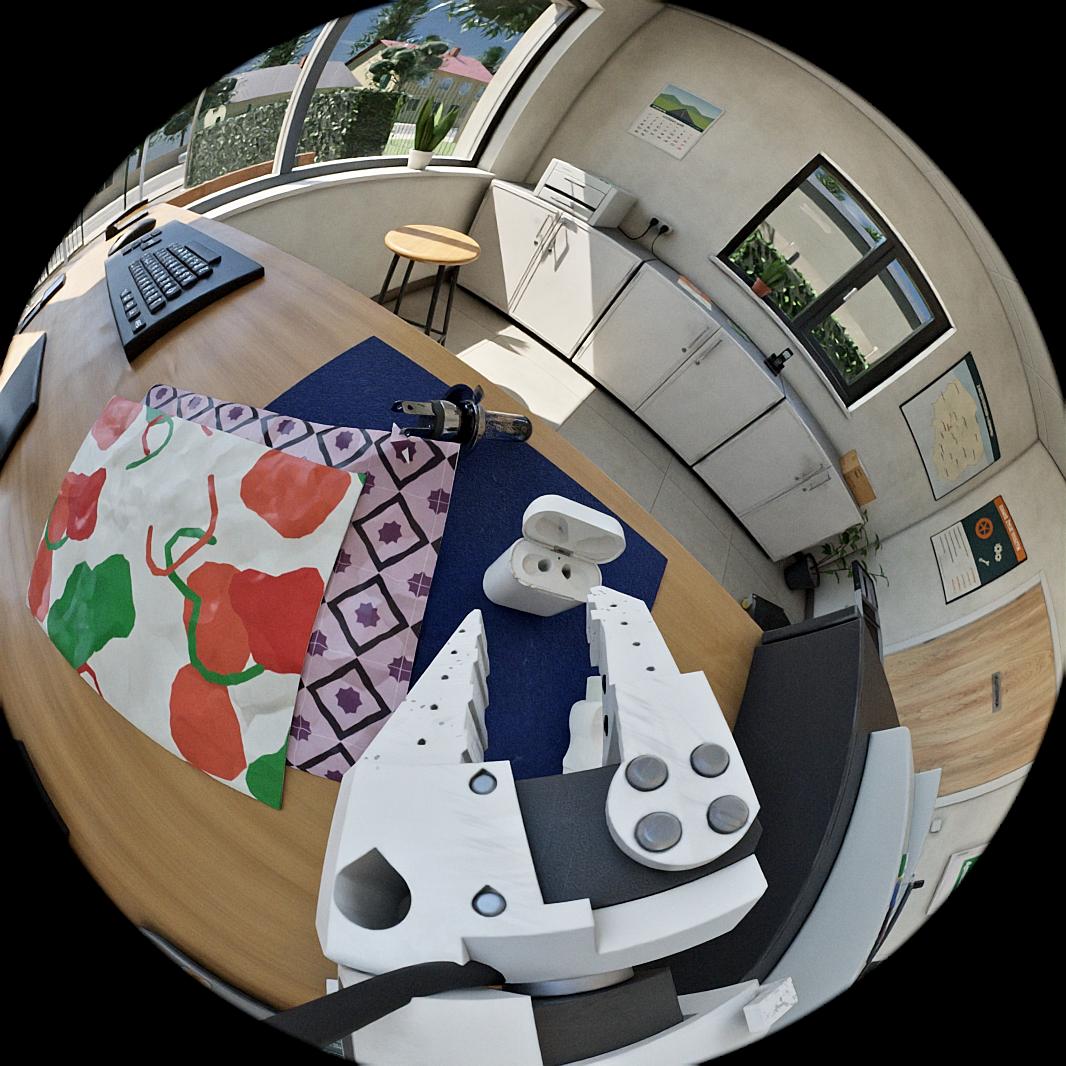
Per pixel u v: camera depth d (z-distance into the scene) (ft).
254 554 0.426
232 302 0.546
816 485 4.708
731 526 6.446
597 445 5.530
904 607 4.051
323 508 0.494
